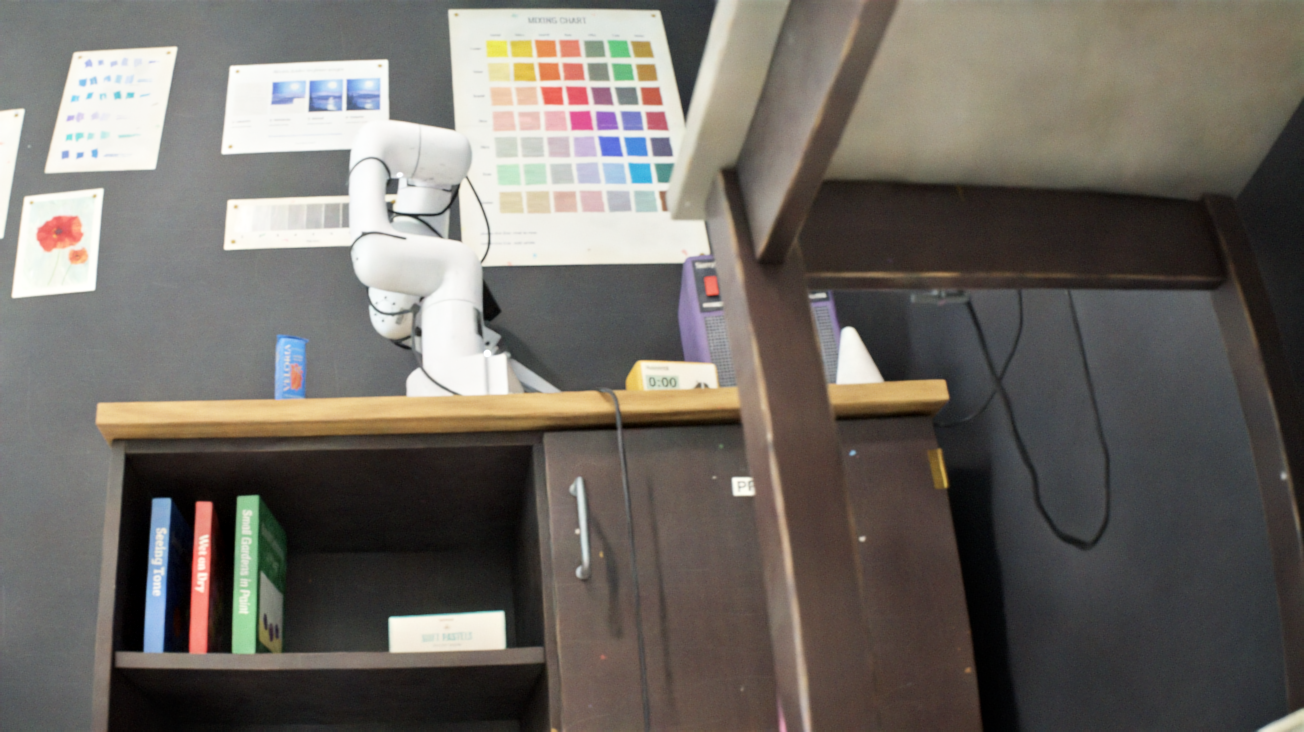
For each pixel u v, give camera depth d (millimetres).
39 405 1750
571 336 1799
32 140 2005
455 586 1593
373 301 1629
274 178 1951
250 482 1372
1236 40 552
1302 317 642
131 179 1956
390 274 1472
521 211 1910
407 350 1790
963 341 1344
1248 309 658
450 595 1587
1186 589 820
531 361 1779
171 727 1446
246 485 1381
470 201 1920
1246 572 718
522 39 2099
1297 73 566
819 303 1506
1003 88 629
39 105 2045
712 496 1235
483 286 1642
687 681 1137
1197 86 602
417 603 1582
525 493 1387
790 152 595
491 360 1387
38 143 2001
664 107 2019
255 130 1999
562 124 1999
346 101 2028
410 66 2070
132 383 1767
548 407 1265
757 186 660
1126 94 621
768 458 618
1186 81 600
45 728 1508
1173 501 858
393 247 1470
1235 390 754
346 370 1774
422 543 1588
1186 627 812
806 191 606
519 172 1949
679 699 1128
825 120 550
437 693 1313
